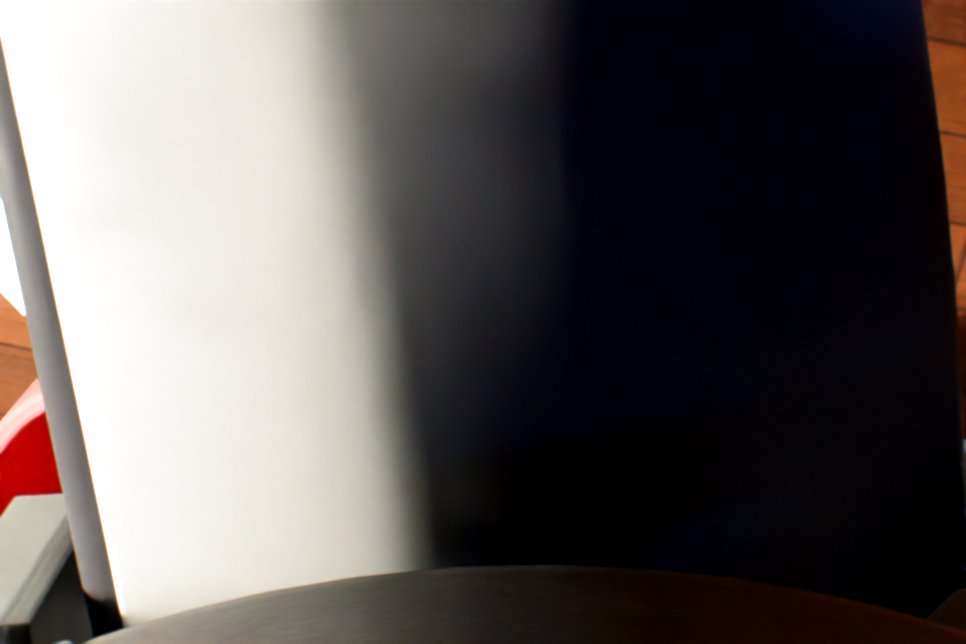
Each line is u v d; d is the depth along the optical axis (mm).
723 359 174
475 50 166
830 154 173
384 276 167
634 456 174
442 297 168
